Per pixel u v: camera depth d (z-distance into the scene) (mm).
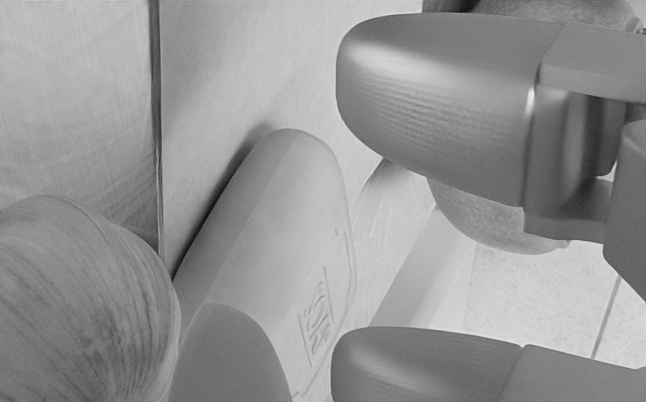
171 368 188
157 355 179
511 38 156
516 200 156
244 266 263
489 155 154
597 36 154
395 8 375
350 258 316
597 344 920
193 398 134
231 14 262
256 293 262
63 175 217
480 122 153
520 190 154
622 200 141
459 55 155
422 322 803
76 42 208
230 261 263
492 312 961
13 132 197
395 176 448
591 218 155
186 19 242
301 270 272
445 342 185
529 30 158
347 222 301
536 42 155
